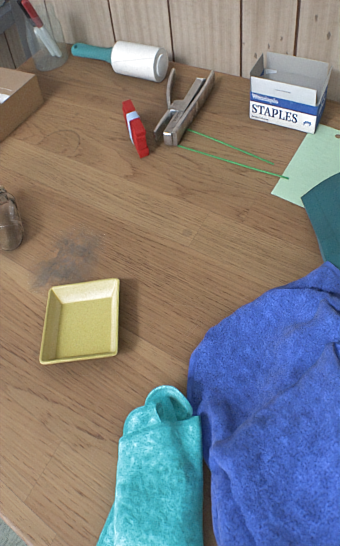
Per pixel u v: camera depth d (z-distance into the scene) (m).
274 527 0.260
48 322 0.432
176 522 0.294
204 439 0.356
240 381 0.383
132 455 0.328
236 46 0.694
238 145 0.595
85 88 0.751
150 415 0.356
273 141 0.591
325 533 0.253
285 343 0.366
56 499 0.344
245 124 0.623
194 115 0.639
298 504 0.267
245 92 0.676
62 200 0.571
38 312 0.464
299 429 0.292
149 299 0.456
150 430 0.338
